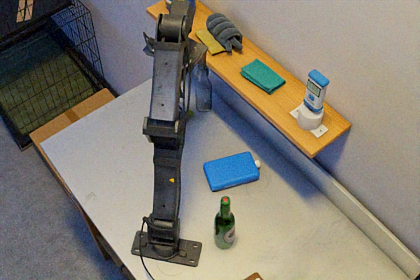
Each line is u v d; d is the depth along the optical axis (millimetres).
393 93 1044
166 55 1059
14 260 2235
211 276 1314
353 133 1241
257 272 1321
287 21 1223
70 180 1495
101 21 2370
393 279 1295
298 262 1338
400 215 1240
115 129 1615
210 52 1355
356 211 1362
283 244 1372
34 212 2403
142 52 2135
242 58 1359
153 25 1895
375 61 1041
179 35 1042
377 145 1183
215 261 1342
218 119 1641
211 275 1316
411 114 1028
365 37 1027
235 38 1383
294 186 1487
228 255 1353
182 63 1095
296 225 1408
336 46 1123
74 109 2592
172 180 1211
